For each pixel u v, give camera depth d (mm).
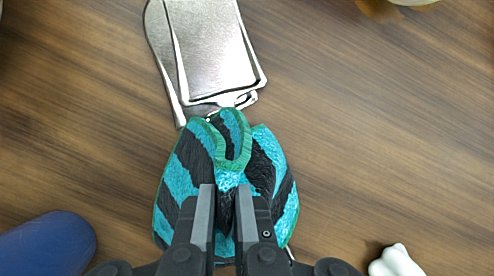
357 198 231
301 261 235
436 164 233
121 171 210
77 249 183
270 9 202
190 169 155
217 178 102
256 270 69
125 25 195
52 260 156
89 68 197
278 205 212
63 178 207
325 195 228
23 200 207
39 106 198
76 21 192
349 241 236
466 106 227
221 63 195
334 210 231
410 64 218
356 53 213
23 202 207
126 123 205
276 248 76
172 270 68
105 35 195
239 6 200
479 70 224
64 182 207
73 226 194
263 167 177
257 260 72
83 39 194
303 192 226
